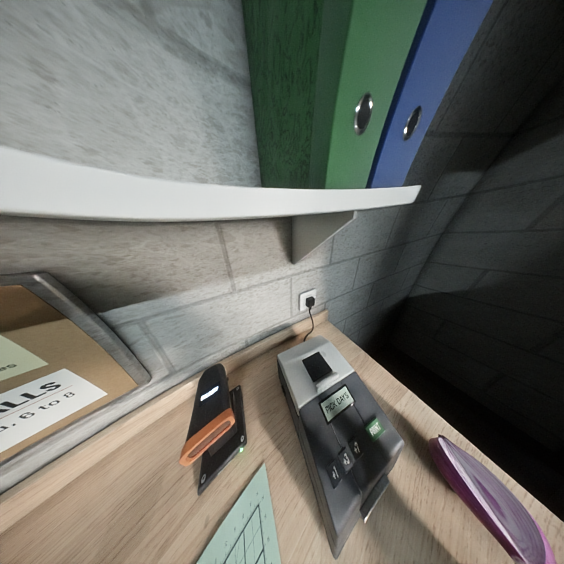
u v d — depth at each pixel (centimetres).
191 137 23.4
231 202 9.9
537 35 53.9
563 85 69.3
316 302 57.3
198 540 26.7
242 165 27.5
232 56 23.3
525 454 95.9
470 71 47.6
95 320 25.4
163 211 8.5
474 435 97.9
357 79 12.1
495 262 81.4
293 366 33.0
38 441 28.9
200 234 28.2
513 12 46.5
